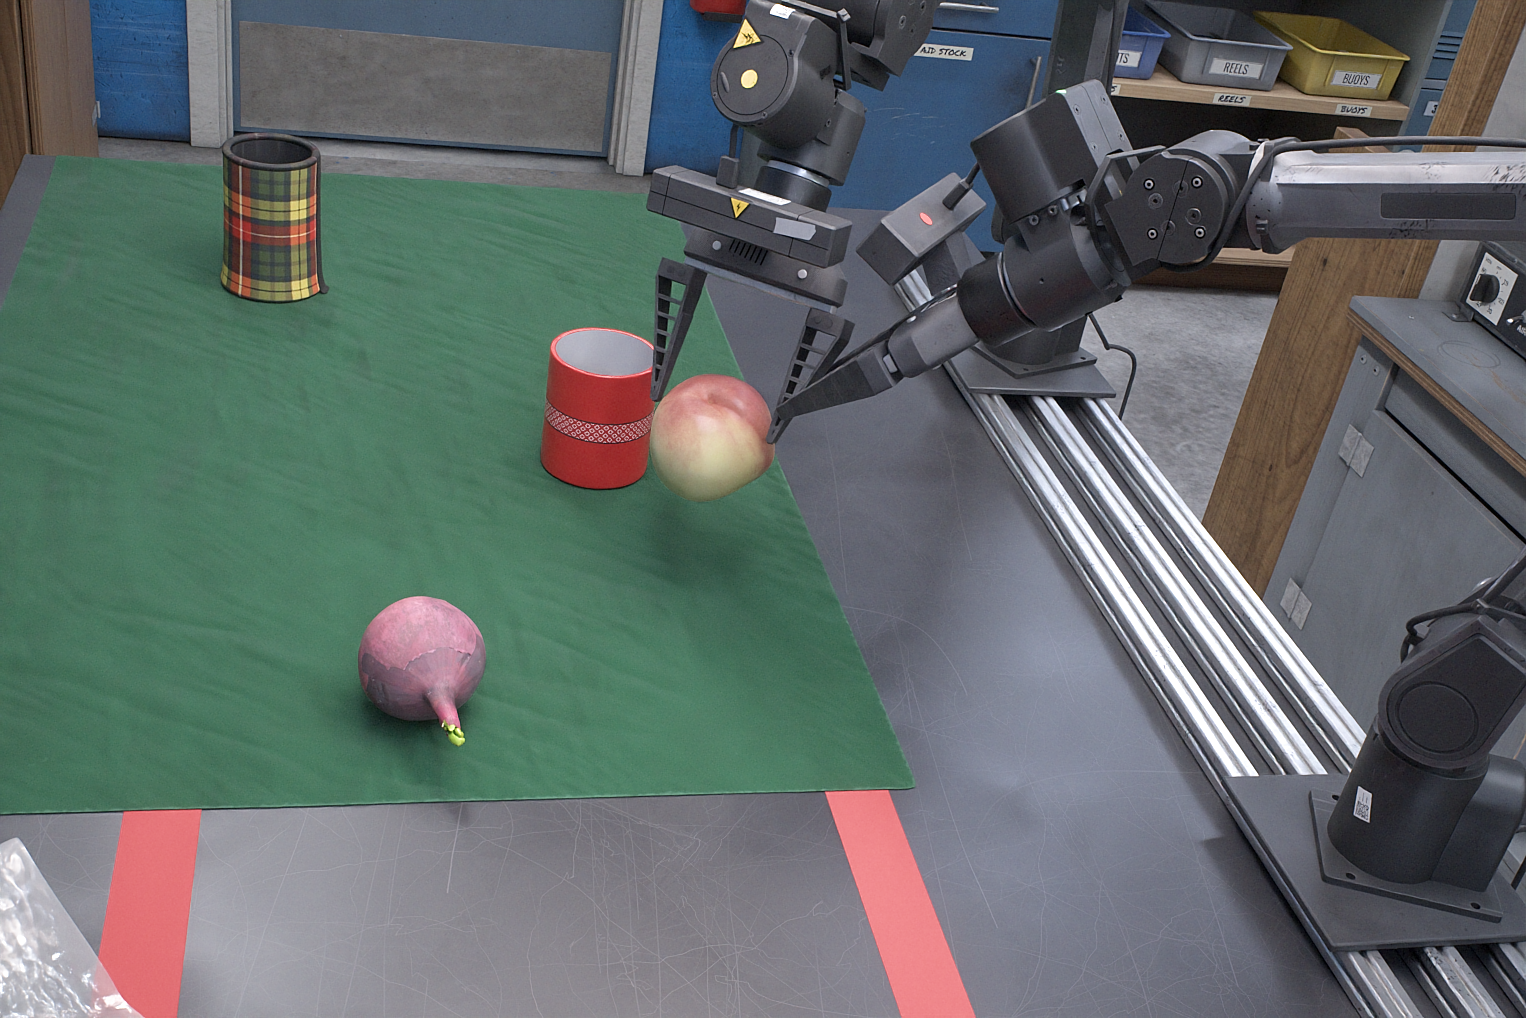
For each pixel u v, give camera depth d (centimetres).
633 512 120.9
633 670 105.0
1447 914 92.9
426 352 137.2
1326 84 376.0
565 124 410.0
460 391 132.4
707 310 152.4
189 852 86.3
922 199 96.5
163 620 102.1
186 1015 77.6
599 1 395.4
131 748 92.1
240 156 139.2
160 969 79.6
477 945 83.9
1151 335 375.3
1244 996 88.9
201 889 84.3
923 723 104.9
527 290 150.3
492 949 83.8
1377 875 93.8
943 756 102.4
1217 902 94.9
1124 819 99.9
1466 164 79.1
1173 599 118.6
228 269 140.1
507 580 111.3
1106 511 128.9
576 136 412.3
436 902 86.0
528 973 82.9
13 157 266.6
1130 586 122.7
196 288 140.8
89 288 137.9
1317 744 109.4
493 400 132.0
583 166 410.7
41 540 107.2
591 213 168.1
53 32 277.5
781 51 97.6
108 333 131.9
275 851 87.3
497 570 112.1
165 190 157.1
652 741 99.3
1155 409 342.8
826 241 98.1
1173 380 356.3
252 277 139.1
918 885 92.4
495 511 118.3
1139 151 90.8
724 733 101.0
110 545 107.9
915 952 88.0
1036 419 142.0
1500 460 215.1
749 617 111.8
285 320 138.3
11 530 107.7
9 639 98.5
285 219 137.0
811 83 98.7
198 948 81.1
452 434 126.5
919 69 350.6
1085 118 89.7
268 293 139.8
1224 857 98.3
